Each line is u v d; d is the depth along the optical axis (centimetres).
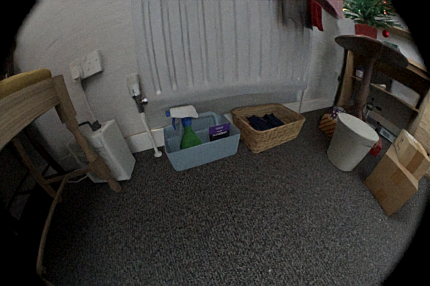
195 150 41.5
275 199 33.1
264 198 34.0
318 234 20.9
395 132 44.7
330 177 35.0
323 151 46.9
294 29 35.7
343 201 25.7
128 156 42.8
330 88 82.6
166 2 21.7
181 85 38.0
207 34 31.0
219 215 31.1
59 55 18.8
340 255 13.2
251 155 49.9
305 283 11.6
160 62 31.7
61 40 15.9
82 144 23.2
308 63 47.9
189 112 37.0
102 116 41.4
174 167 43.6
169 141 46.1
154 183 40.8
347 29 48.9
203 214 31.6
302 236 22.1
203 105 56.2
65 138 36.4
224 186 39.1
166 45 30.1
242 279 16.5
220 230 27.5
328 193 30.1
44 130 27.6
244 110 61.1
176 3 22.4
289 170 41.4
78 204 28.7
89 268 12.1
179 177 43.0
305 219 25.7
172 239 25.4
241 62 39.6
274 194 34.6
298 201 30.9
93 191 35.2
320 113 81.5
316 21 25.6
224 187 38.8
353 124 36.7
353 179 30.8
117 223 26.9
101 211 29.0
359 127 34.0
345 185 30.1
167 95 38.2
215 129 46.4
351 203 23.8
